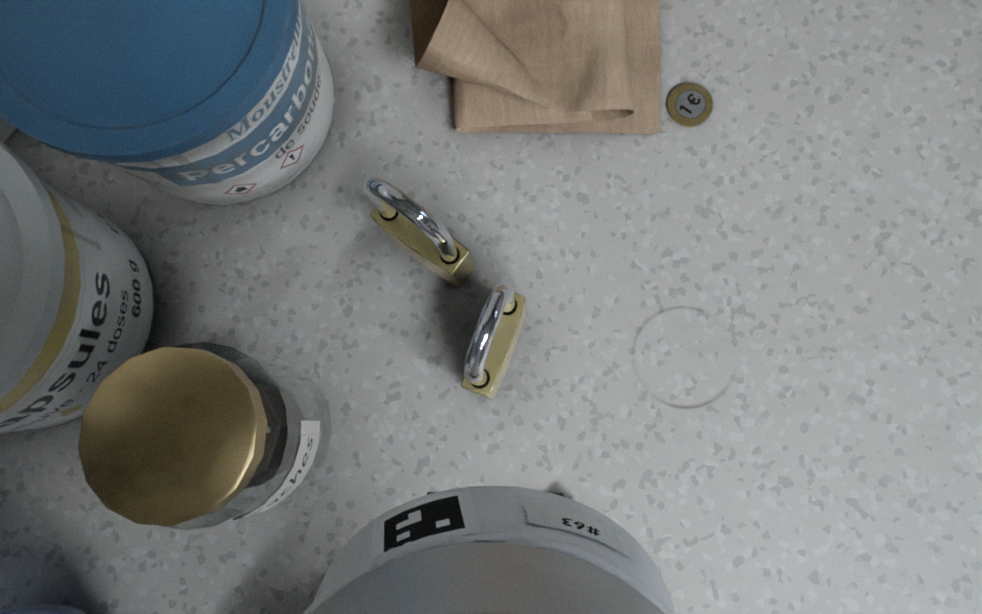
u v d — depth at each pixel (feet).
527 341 1.429
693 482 1.379
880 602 1.338
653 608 0.433
